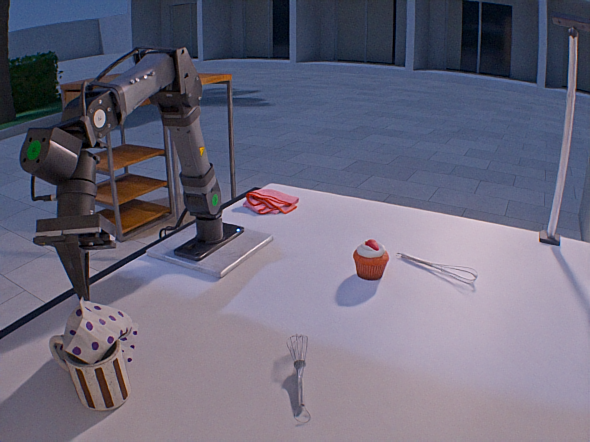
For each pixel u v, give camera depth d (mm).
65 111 627
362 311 865
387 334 798
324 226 1225
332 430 597
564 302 864
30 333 764
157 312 854
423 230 1202
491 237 1161
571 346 729
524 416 591
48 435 545
